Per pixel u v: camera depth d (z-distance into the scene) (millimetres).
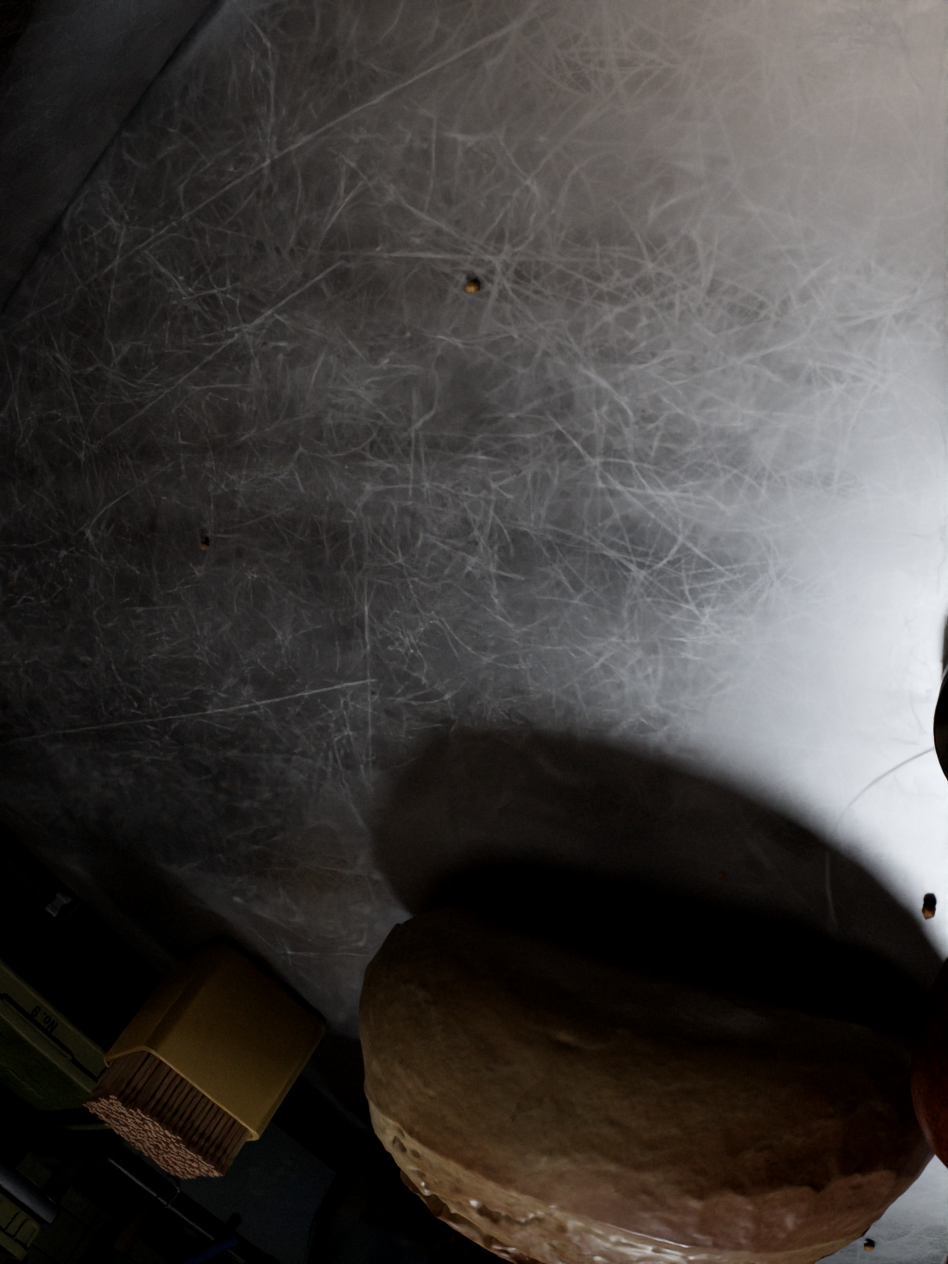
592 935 294
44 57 143
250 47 177
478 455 213
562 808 267
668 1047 230
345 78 174
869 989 263
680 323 180
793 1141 221
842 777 226
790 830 241
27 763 369
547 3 154
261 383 223
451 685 256
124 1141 1797
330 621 259
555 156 170
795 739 225
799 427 183
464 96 169
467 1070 238
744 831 247
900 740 214
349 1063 410
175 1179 1827
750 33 146
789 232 163
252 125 186
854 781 225
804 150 154
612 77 158
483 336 196
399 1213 376
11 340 245
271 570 257
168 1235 2141
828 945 259
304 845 324
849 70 144
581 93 161
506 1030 239
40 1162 2057
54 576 294
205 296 215
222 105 186
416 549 234
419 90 171
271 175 192
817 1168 221
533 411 202
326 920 347
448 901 311
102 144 194
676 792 248
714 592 211
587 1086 228
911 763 216
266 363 219
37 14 129
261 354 218
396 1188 383
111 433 250
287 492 239
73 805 373
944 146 145
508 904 300
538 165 172
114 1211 2090
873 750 218
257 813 324
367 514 234
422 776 281
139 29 159
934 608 193
